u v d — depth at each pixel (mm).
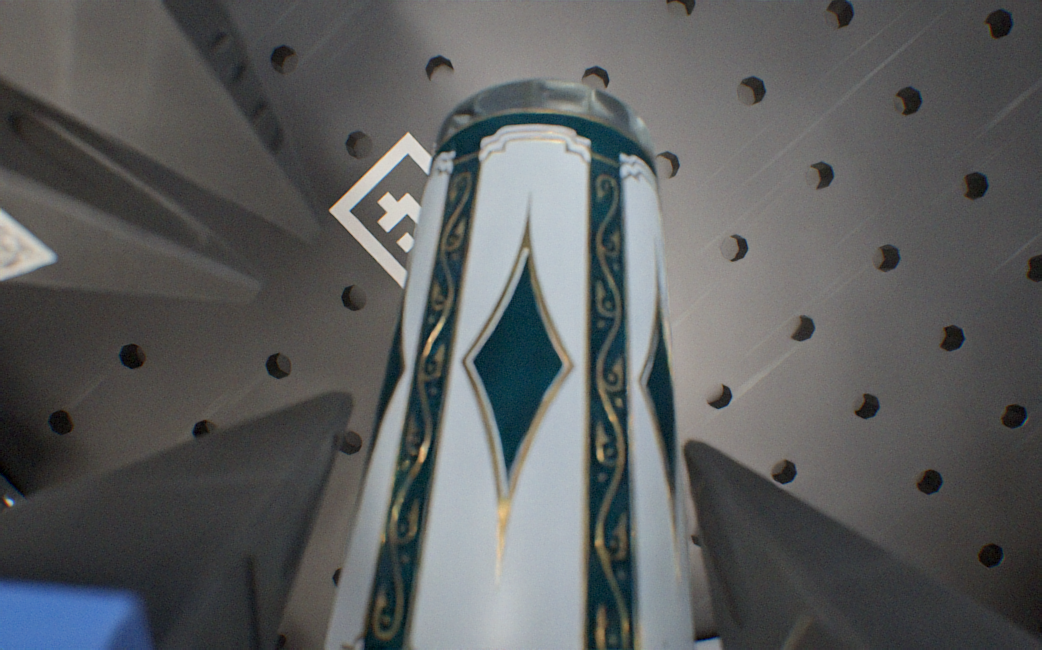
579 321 101
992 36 257
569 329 100
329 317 264
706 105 252
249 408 269
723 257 259
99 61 59
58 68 59
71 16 56
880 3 246
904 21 247
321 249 261
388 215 258
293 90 253
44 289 264
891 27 247
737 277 260
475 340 100
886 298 260
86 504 59
